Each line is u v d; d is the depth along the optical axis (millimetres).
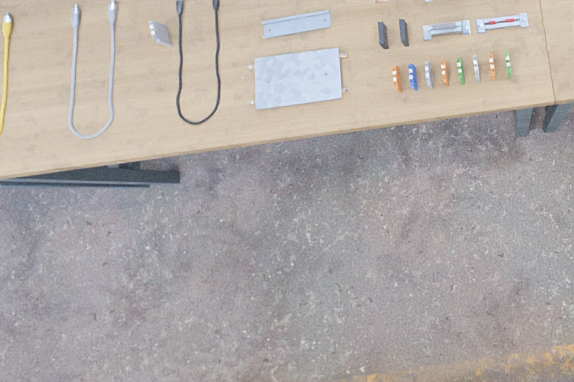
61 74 945
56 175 1232
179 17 964
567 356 1578
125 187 1580
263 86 933
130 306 1598
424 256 1639
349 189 1684
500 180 1695
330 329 1589
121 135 921
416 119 933
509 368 1569
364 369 1564
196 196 1674
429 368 1567
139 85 942
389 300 1609
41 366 1558
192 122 923
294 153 1708
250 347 1575
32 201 1666
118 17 970
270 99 928
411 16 976
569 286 1623
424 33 965
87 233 1645
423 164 1704
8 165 907
